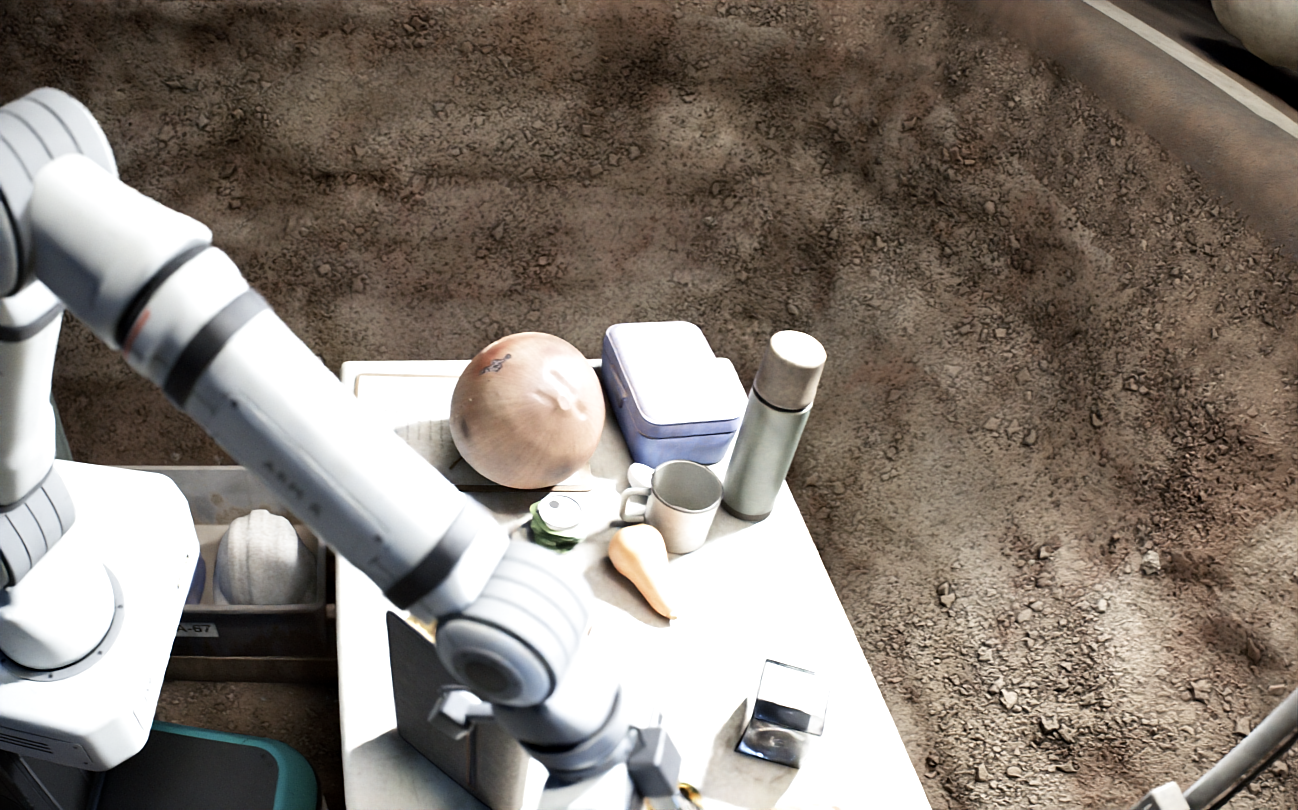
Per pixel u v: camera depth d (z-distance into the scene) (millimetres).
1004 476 1607
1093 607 1349
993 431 1674
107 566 810
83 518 846
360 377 1263
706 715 954
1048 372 1599
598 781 483
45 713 662
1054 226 1610
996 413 1686
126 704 708
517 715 464
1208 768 1093
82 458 1830
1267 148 1152
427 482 440
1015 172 1704
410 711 799
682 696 968
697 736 930
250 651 1532
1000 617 1488
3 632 652
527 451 1059
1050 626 1397
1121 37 1467
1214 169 1226
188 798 1130
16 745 672
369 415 442
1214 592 1160
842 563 1829
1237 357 1172
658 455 1225
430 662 717
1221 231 1224
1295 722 444
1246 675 1087
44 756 684
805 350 1068
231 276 416
